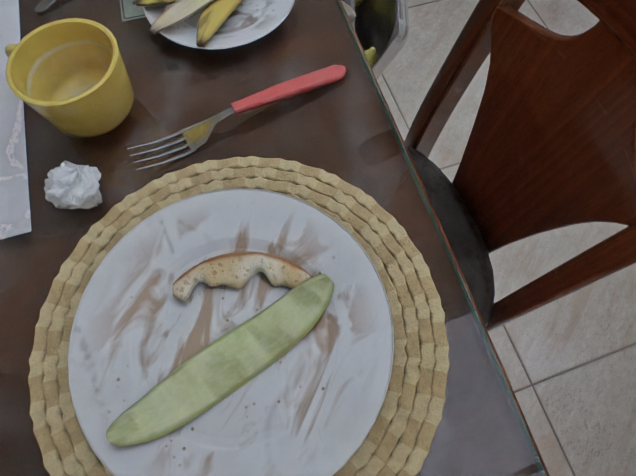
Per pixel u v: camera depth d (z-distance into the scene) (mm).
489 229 670
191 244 305
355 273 294
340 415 262
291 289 294
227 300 295
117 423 245
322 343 285
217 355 278
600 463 980
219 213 310
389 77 1376
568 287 496
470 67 576
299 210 309
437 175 695
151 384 274
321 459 251
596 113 446
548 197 530
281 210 310
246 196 312
